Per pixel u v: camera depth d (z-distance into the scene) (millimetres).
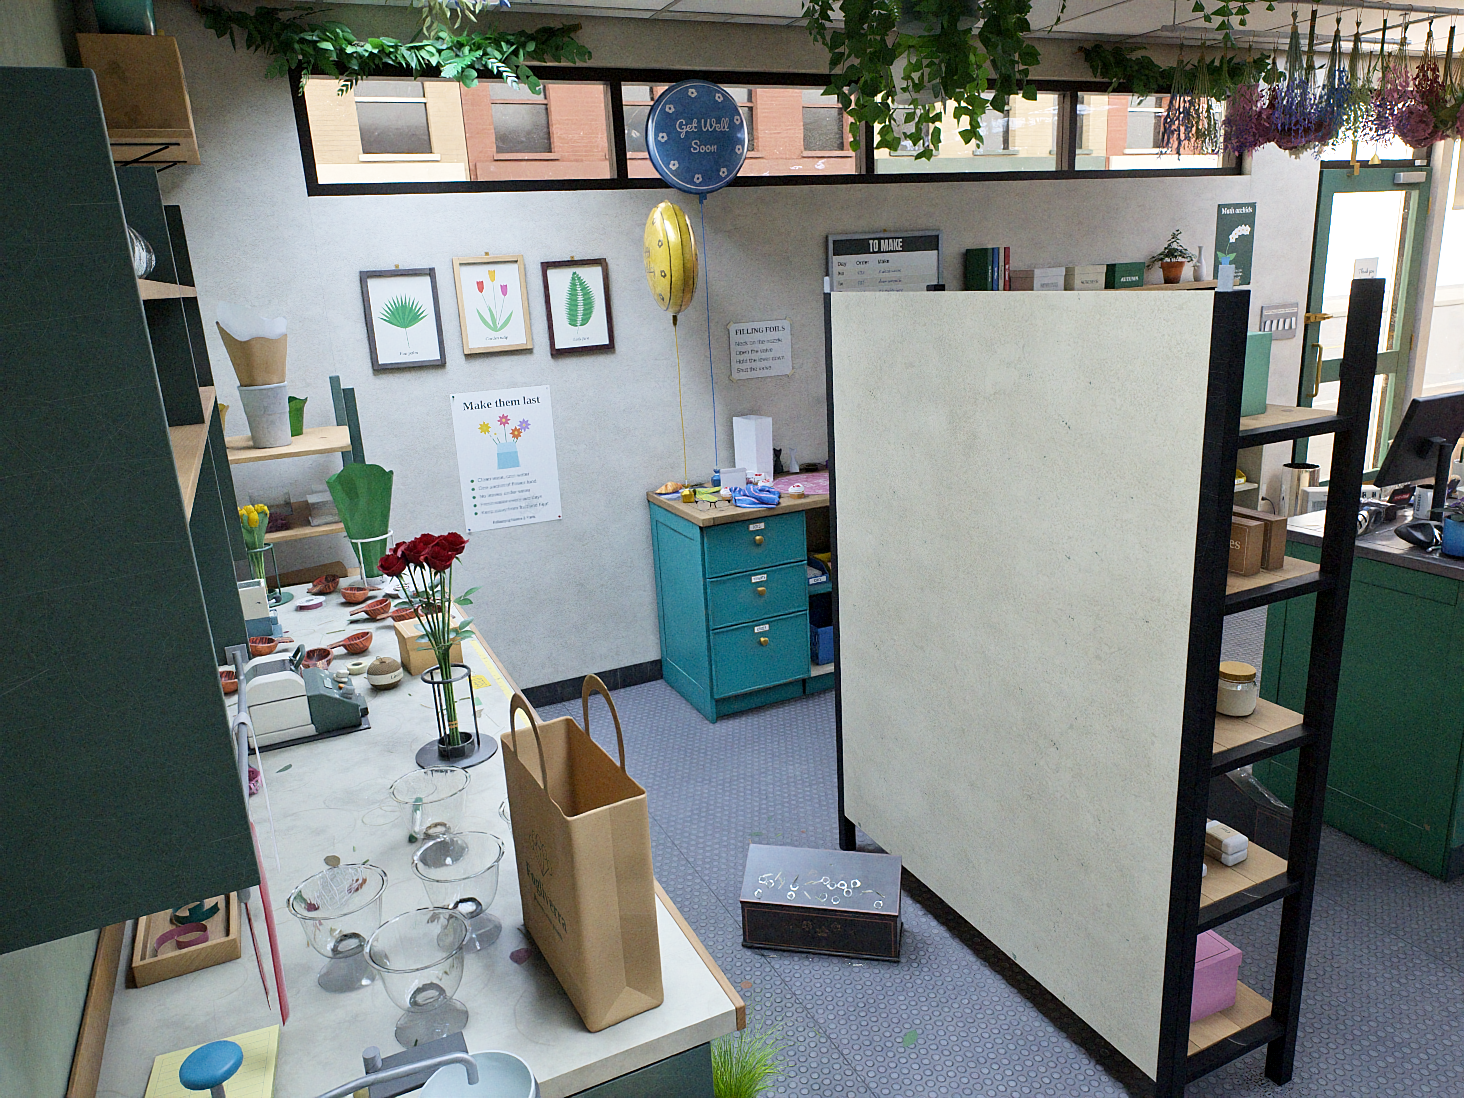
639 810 1211
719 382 4432
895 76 3445
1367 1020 2401
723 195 4248
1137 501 1878
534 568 4261
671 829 3390
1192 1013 2203
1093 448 1955
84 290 828
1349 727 3084
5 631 859
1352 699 3060
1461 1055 2285
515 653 4310
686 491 4137
